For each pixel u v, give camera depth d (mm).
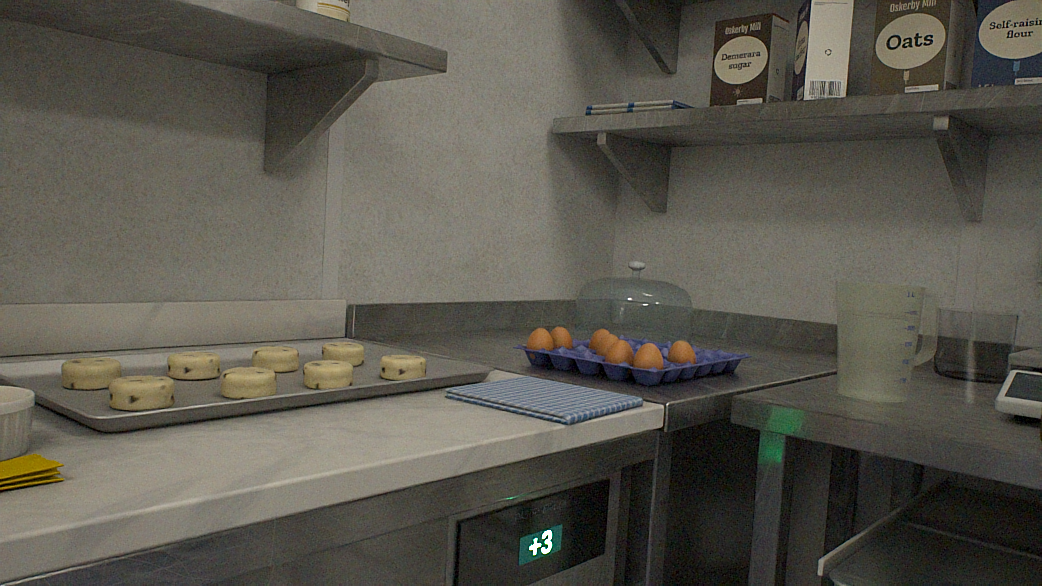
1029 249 1494
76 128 1151
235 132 1326
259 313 1355
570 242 1987
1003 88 1258
